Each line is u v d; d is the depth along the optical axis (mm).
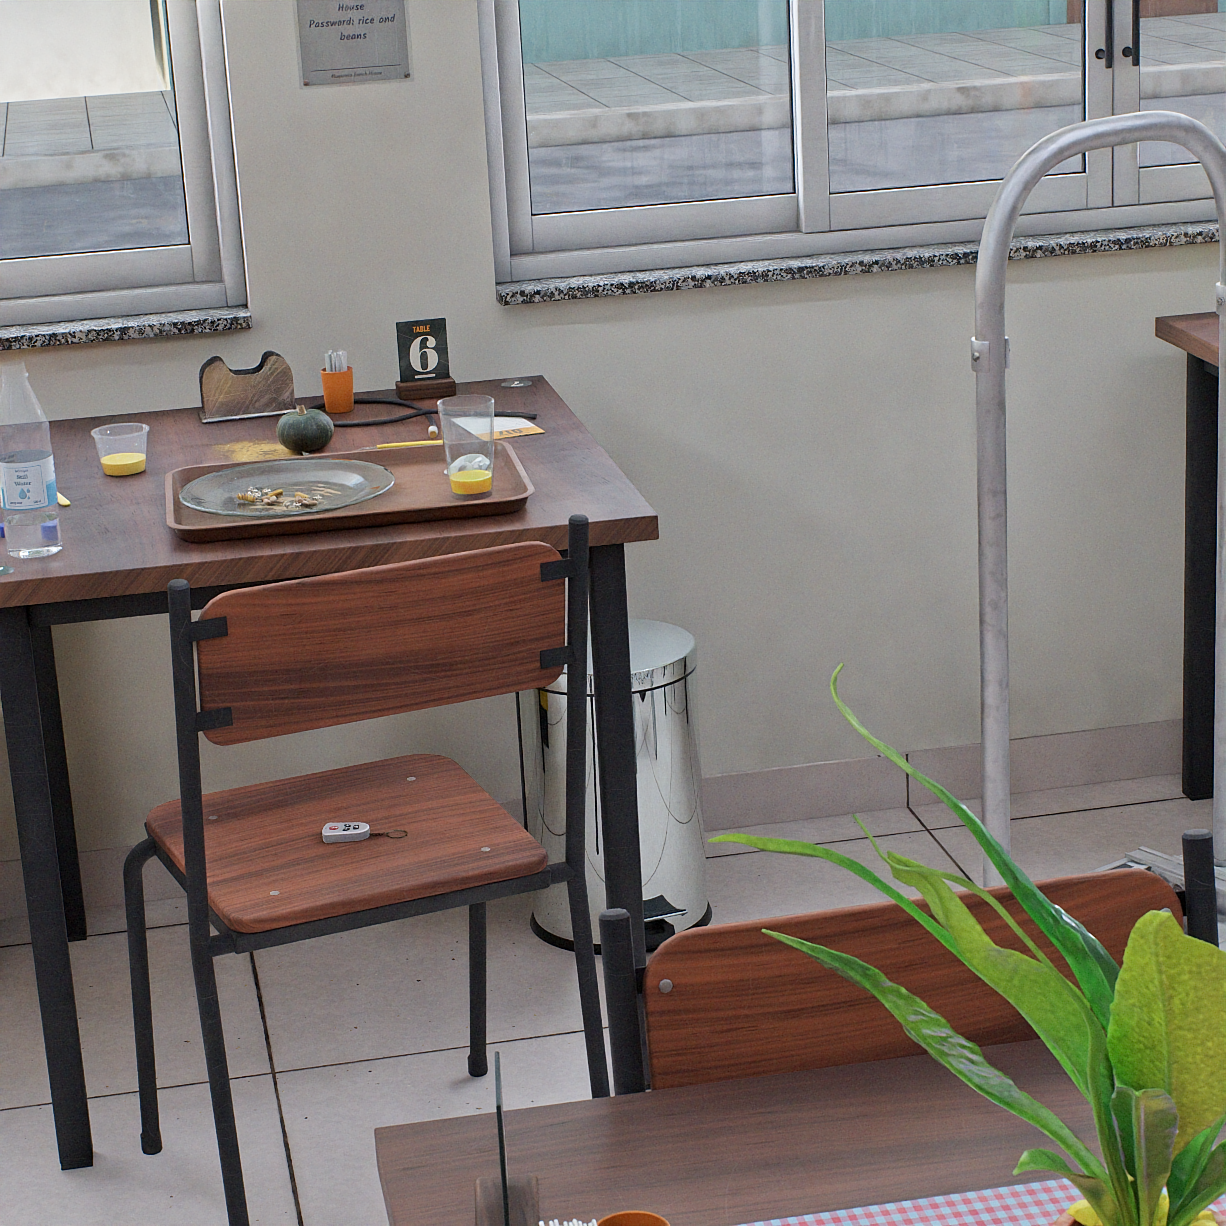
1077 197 4111
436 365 3824
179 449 3605
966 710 4267
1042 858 4063
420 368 3820
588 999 3041
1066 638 4265
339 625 2770
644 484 4058
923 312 4066
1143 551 4248
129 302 3873
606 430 4023
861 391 4083
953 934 1330
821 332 4044
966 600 4213
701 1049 1885
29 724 3139
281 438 3540
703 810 3889
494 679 2872
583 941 3029
